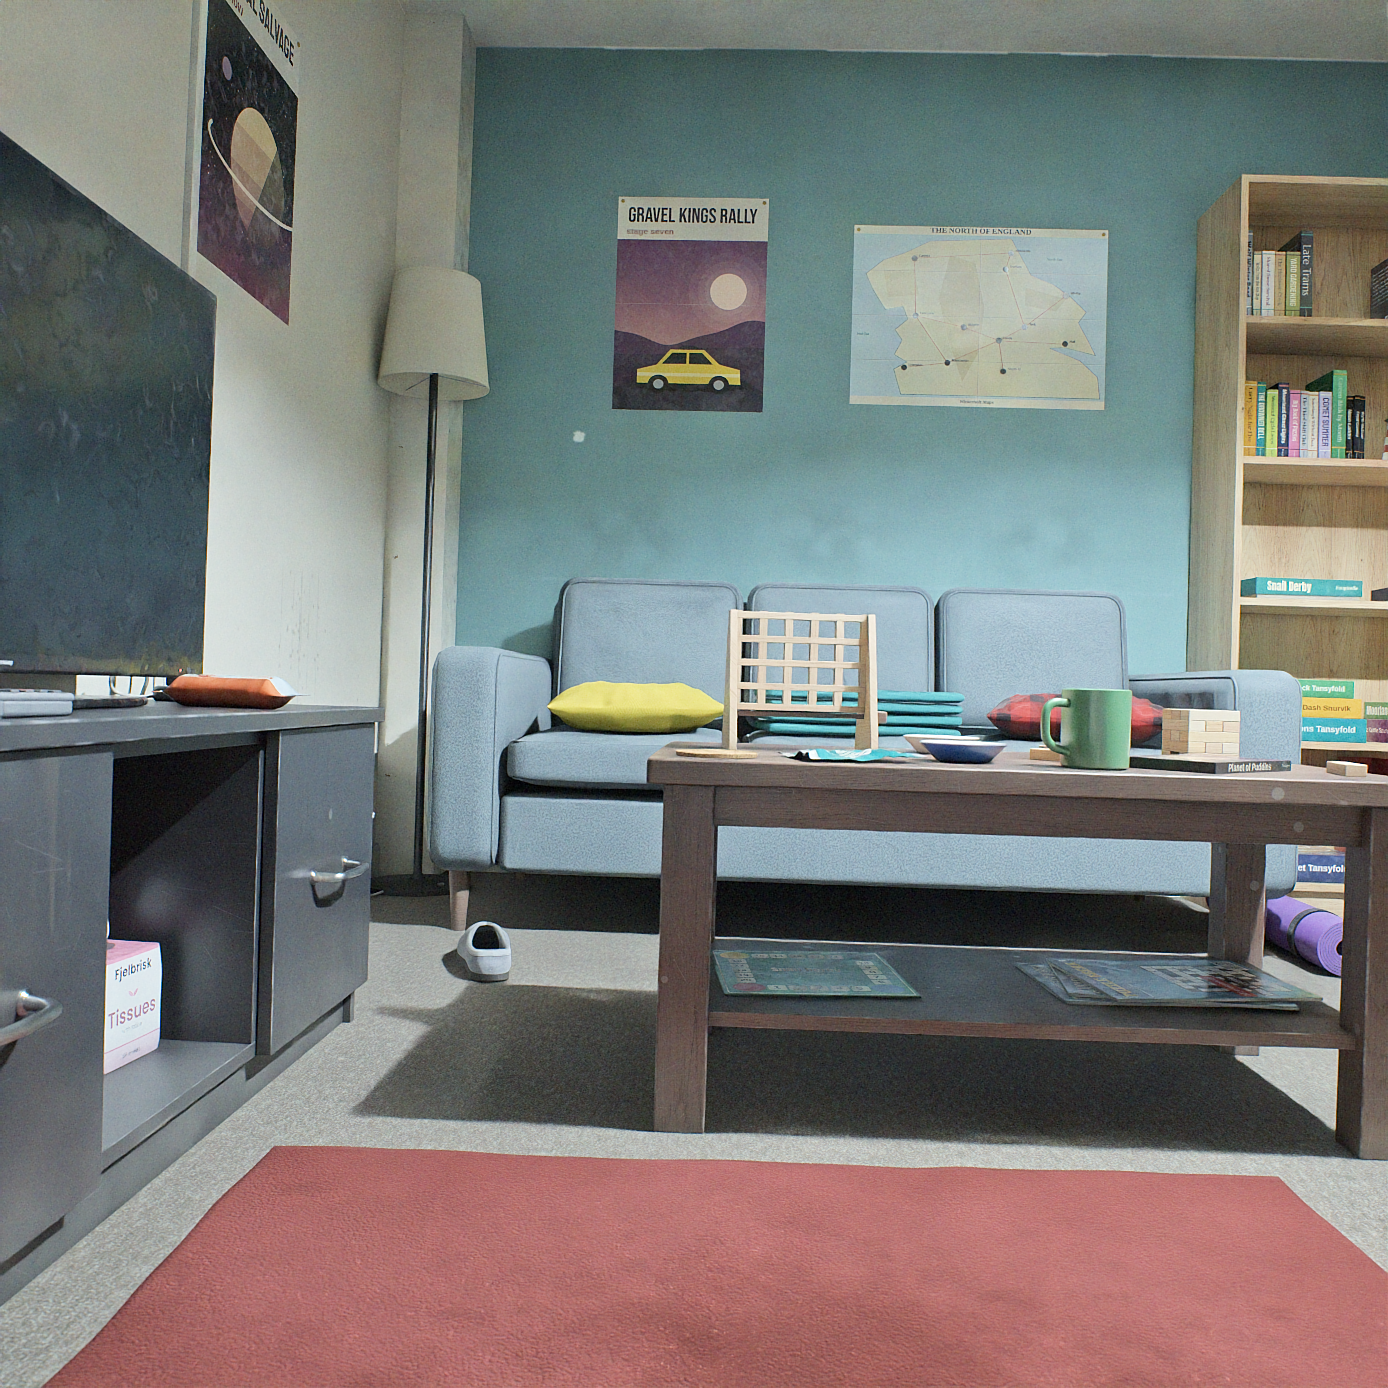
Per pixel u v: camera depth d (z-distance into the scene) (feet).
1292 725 7.691
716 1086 5.070
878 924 8.823
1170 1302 3.270
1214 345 10.086
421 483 10.311
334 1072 5.085
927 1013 4.636
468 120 10.656
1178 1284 3.380
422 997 6.360
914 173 10.686
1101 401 10.601
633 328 10.772
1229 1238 3.684
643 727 8.134
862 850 7.854
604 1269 3.380
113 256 4.481
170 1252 3.429
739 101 10.753
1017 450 10.630
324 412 8.721
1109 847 7.790
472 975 6.749
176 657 5.108
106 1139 3.610
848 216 10.706
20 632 3.978
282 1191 3.825
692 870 4.519
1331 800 4.363
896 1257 3.508
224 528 7.090
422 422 10.315
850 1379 2.865
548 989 6.619
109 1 5.592
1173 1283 3.385
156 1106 3.907
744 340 10.731
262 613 7.702
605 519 10.772
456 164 10.321
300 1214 3.664
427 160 10.332
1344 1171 4.300
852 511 10.684
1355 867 4.527
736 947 5.744
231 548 7.198
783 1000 4.771
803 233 10.721
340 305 8.982
